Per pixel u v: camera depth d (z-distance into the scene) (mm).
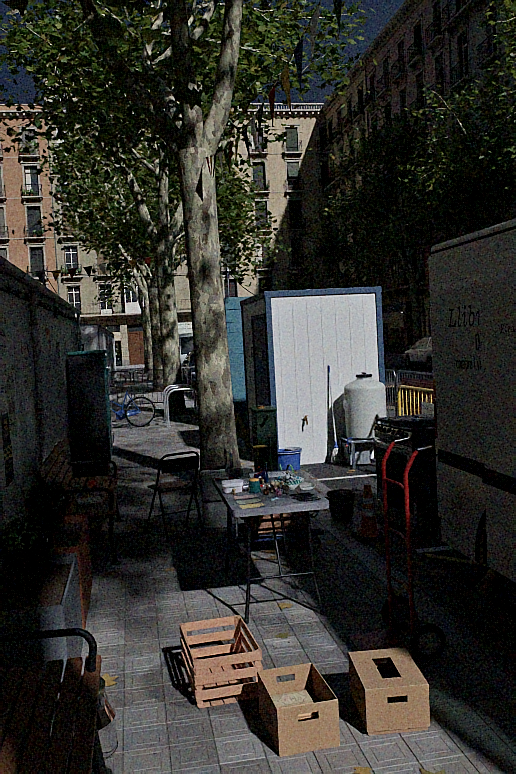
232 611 4799
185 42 8333
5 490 5040
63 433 9312
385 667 3597
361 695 3294
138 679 3887
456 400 4708
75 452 10082
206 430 8941
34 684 2895
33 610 3440
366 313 10217
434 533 6374
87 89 17608
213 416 8904
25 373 6342
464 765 2957
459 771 2919
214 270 8810
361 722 3337
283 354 10050
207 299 8801
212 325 8831
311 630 4417
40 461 6946
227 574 5573
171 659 4115
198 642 4029
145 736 3314
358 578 5311
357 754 3080
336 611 4699
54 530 5141
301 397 10127
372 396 9616
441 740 3152
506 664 3825
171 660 4101
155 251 18136
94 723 2577
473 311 4395
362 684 3257
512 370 3875
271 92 4741
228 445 8965
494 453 4130
